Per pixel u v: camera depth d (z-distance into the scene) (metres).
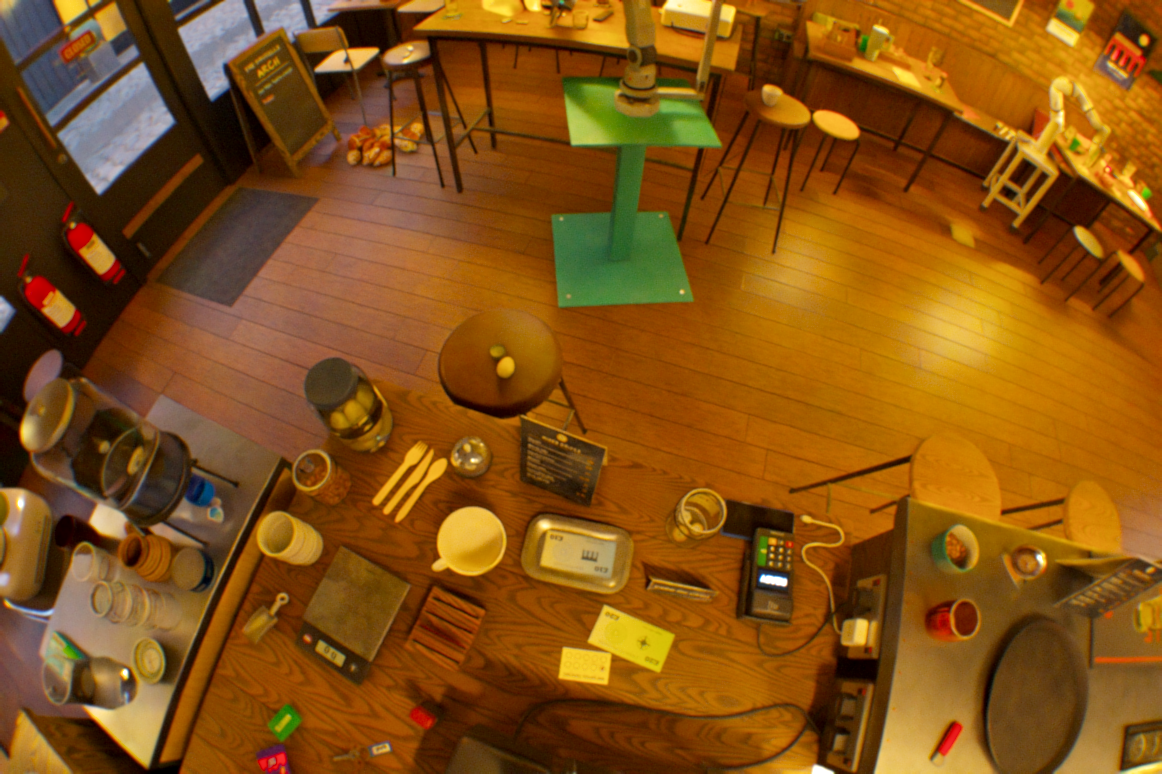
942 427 1.942
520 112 3.109
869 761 0.529
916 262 2.489
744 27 3.230
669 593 0.815
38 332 1.666
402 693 0.721
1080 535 0.931
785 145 2.932
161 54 1.836
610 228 2.264
